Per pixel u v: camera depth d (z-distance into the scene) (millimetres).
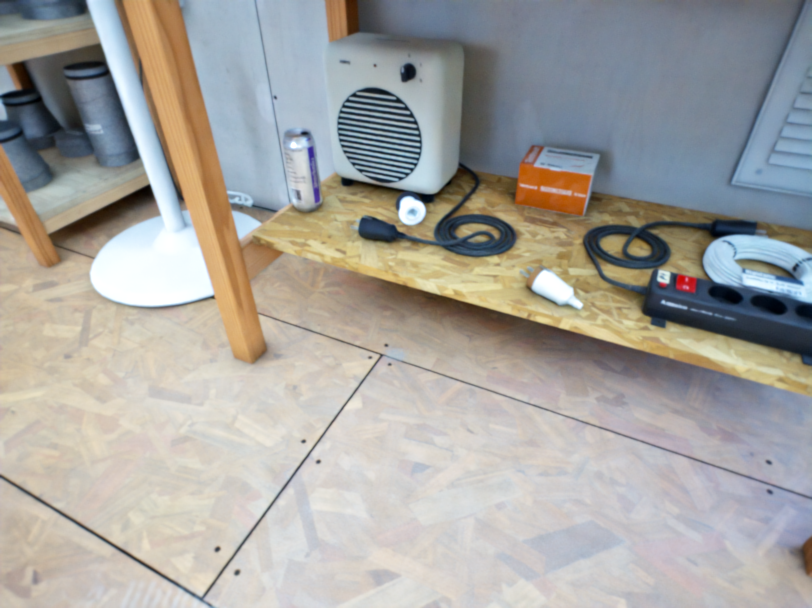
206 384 888
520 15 856
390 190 950
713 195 882
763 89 769
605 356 930
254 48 1123
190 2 1128
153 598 613
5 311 1059
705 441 781
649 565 636
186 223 1188
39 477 746
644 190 928
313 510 700
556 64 874
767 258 735
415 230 831
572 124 918
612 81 852
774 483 723
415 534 671
